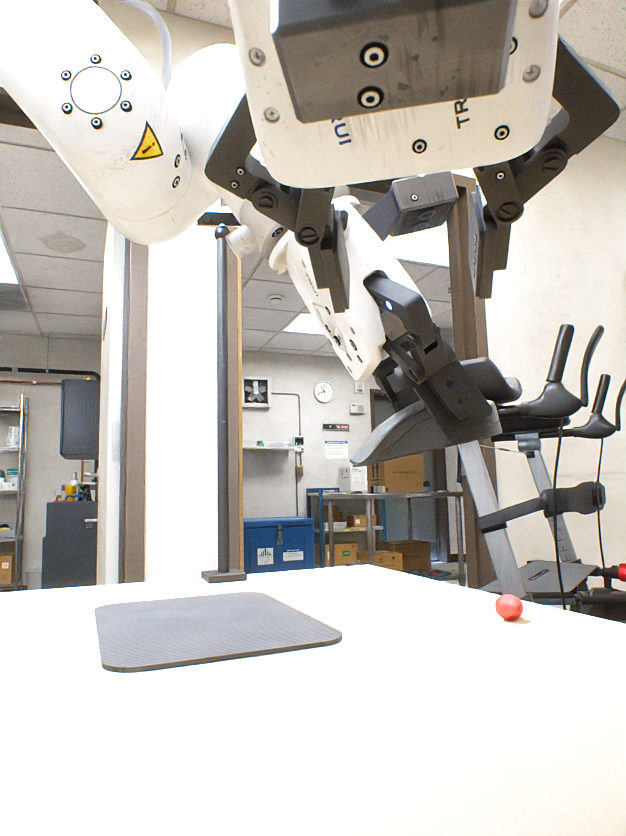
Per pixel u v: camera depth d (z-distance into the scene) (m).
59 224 3.133
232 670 0.415
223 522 0.869
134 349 1.590
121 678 0.401
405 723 0.311
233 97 0.353
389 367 0.408
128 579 1.507
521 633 0.497
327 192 0.213
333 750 0.281
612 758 0.261
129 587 0.809
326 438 6.256
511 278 2.153
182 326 1.661
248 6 0.156
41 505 5.127
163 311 1.646
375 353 0.331
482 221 0.226
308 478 6.118
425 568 4.344
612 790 0.233
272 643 0.473
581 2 1.751
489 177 0.204
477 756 0.269
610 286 2.352
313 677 0.395
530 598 1.072
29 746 0.290
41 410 5.229
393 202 0.375
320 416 6.263
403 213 0.370
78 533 3.363
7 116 1.613
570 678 0.375
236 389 1.684
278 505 5.956
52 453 5.217
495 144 0.186
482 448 1.996
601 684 0.361
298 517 5.599
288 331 5.371
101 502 2.057
